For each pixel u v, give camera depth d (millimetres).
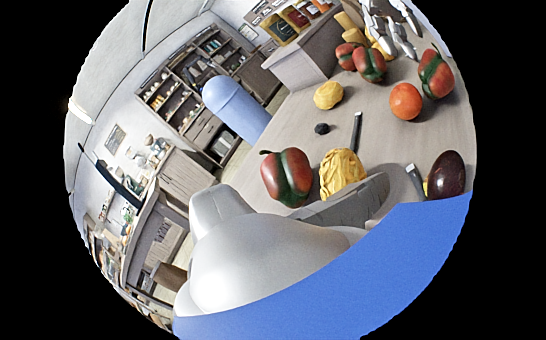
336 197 104
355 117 303
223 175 2840
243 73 3179
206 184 2623
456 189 68
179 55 2685
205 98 2005
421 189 141
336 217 93
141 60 2427
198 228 80
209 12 3106
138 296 1676
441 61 113
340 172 175
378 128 254
